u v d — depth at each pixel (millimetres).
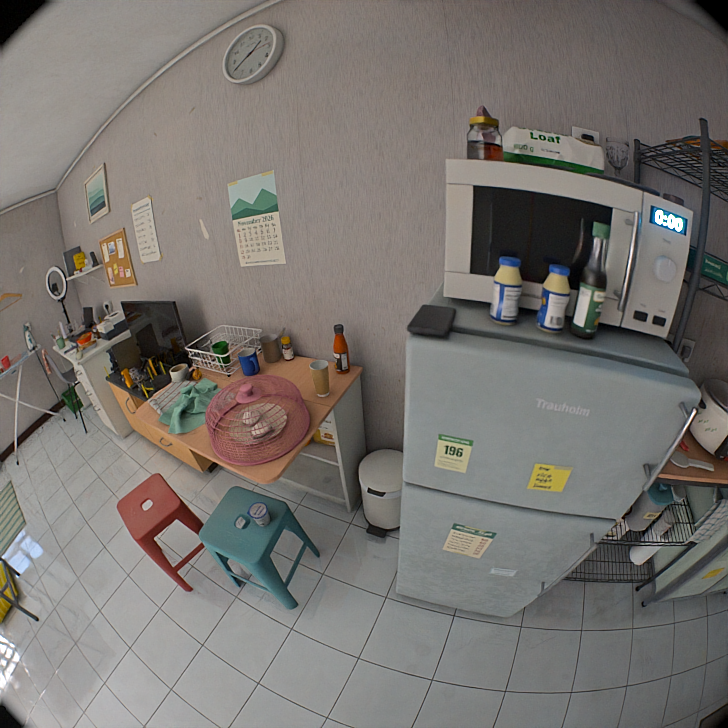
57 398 2182
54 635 503
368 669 790
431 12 438
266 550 853
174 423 949
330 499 1509
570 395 375
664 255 317
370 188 865
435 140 711
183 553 1189
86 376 1535
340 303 1140
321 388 1049
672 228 286
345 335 1210
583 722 376
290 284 1179
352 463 1352
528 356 381
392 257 970
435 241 888
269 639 883
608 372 339
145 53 527
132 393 1477
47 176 1172
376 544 1293
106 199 1313
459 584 809
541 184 362
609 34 255
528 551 595
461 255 478
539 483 477
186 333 1644
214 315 1456
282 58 655
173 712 475
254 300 1296
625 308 399
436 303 543
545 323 424
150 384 1537
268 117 813
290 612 1000
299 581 1131
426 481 583
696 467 508
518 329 441
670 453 298
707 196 231
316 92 718
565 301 394
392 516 1274
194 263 1322
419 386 469
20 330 1633
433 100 638
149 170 1105
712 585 488
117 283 1723
